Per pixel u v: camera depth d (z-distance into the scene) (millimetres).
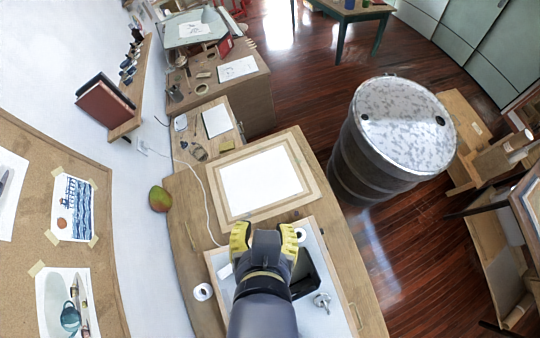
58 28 388
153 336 414
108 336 280
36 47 304
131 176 690
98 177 499
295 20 2700
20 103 262
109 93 485
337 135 1708
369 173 883
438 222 1178
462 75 1661
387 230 1283
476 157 911
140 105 641
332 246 618
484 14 963
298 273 535
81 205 397
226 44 1289
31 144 282
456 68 1726
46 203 292
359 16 1464
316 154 1677
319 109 1863
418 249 1149
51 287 221
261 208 718
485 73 1347
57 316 199
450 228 1121
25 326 130
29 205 245
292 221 686
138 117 606
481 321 662
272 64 2284
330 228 646
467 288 858
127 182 652
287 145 802
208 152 1052
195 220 762
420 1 1728
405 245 1195
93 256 371
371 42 2173
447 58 1825
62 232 309
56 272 250
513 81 991
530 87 807
